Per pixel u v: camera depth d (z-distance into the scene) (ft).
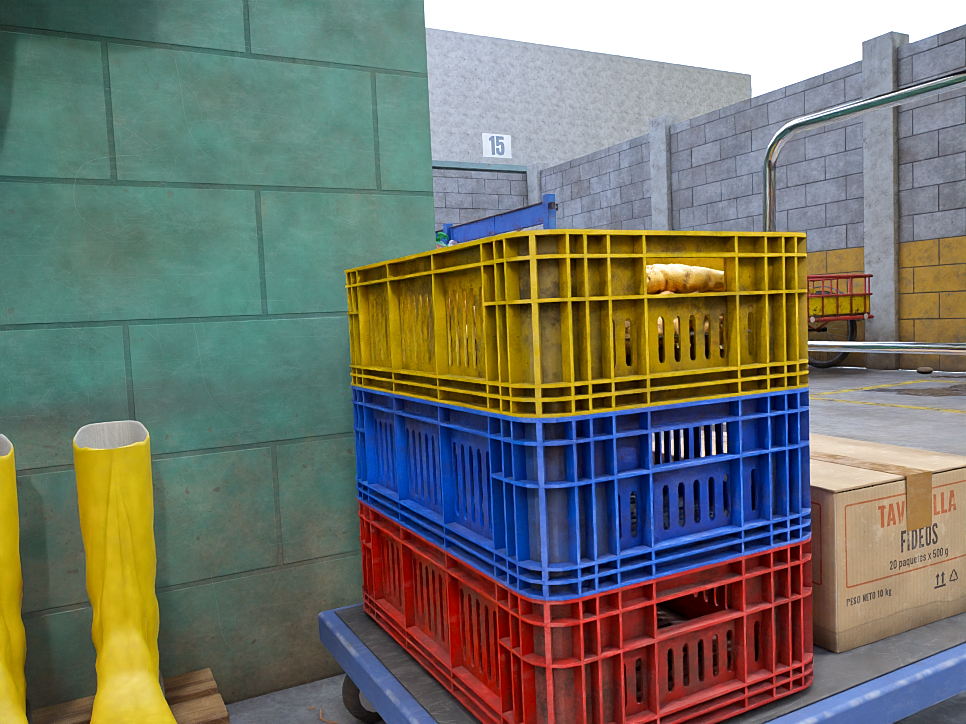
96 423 3.354
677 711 2.468
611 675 2.340
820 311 18.736
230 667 3.953
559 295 2.200
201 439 3.844
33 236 3.473
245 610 3.978
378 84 4.202
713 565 2.462
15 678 2.952
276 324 3.995
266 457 3.998
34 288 3.483
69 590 3.596
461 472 2.656
